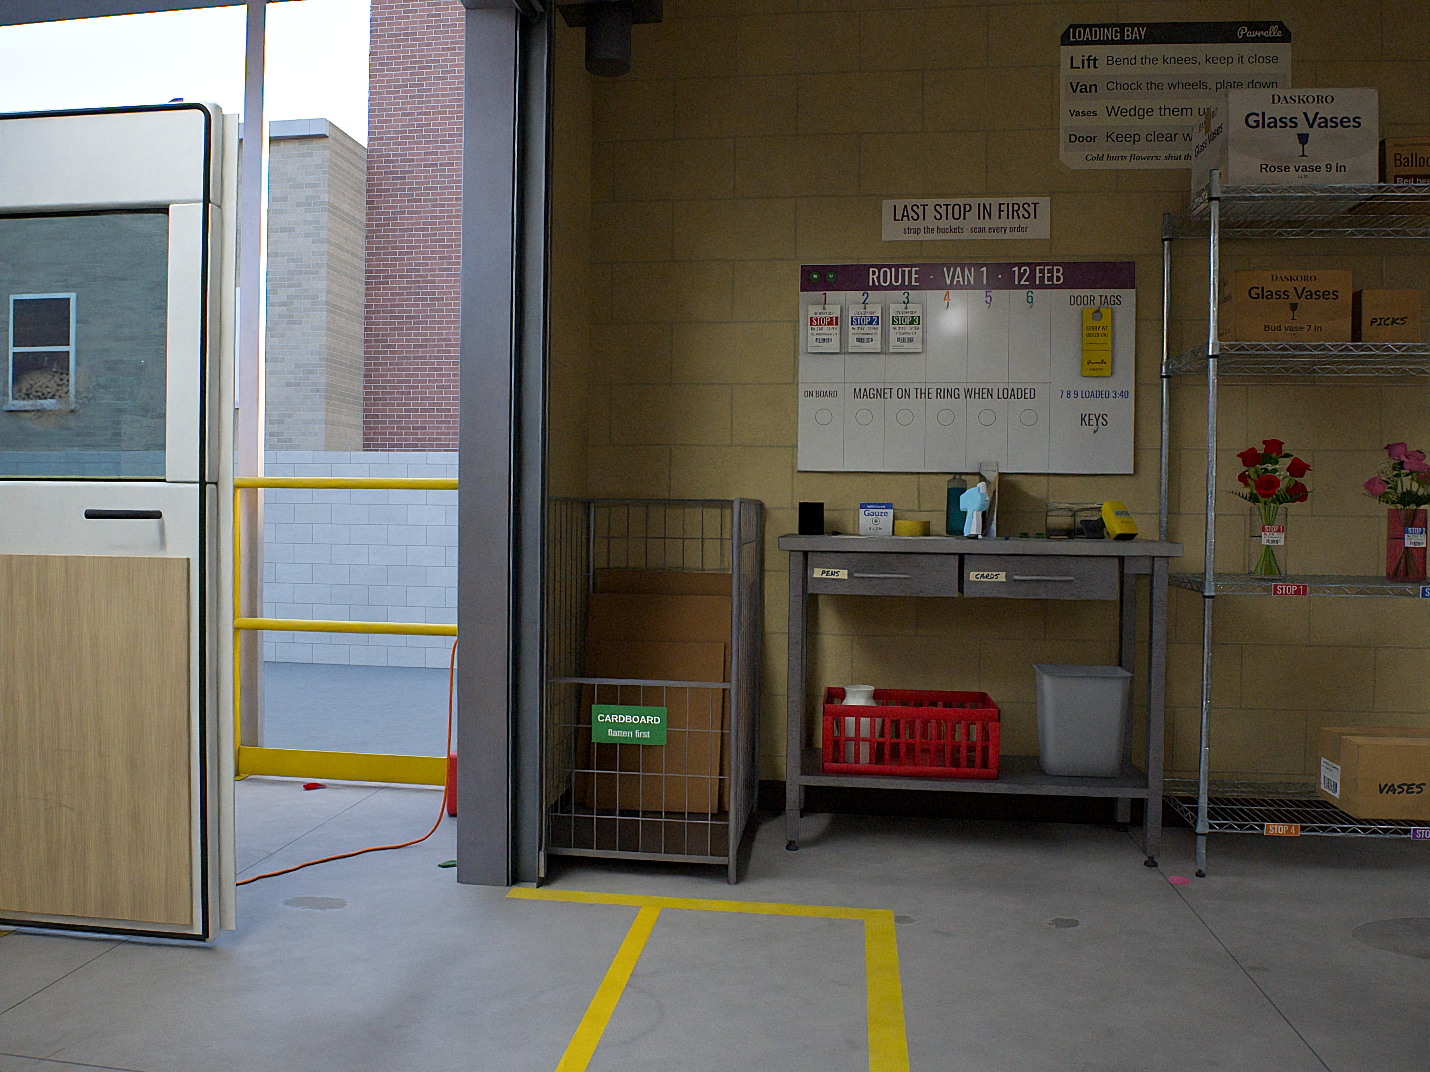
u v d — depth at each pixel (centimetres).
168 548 220.3
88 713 221.5
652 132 337.1
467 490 263.9
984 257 324.4
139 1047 180.2
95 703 221.3
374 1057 179.9
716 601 327.6
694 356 336.6
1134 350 317.3
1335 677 312.9
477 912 247.0
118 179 220.1
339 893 257.1
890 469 327.4
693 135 335.4
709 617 326.4
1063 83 320.2
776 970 218.0
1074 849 298.3
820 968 219.1
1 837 224.0
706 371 336.2
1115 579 283.7
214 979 207.9
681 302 336.8
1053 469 321.0
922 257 326.8
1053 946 230.7
